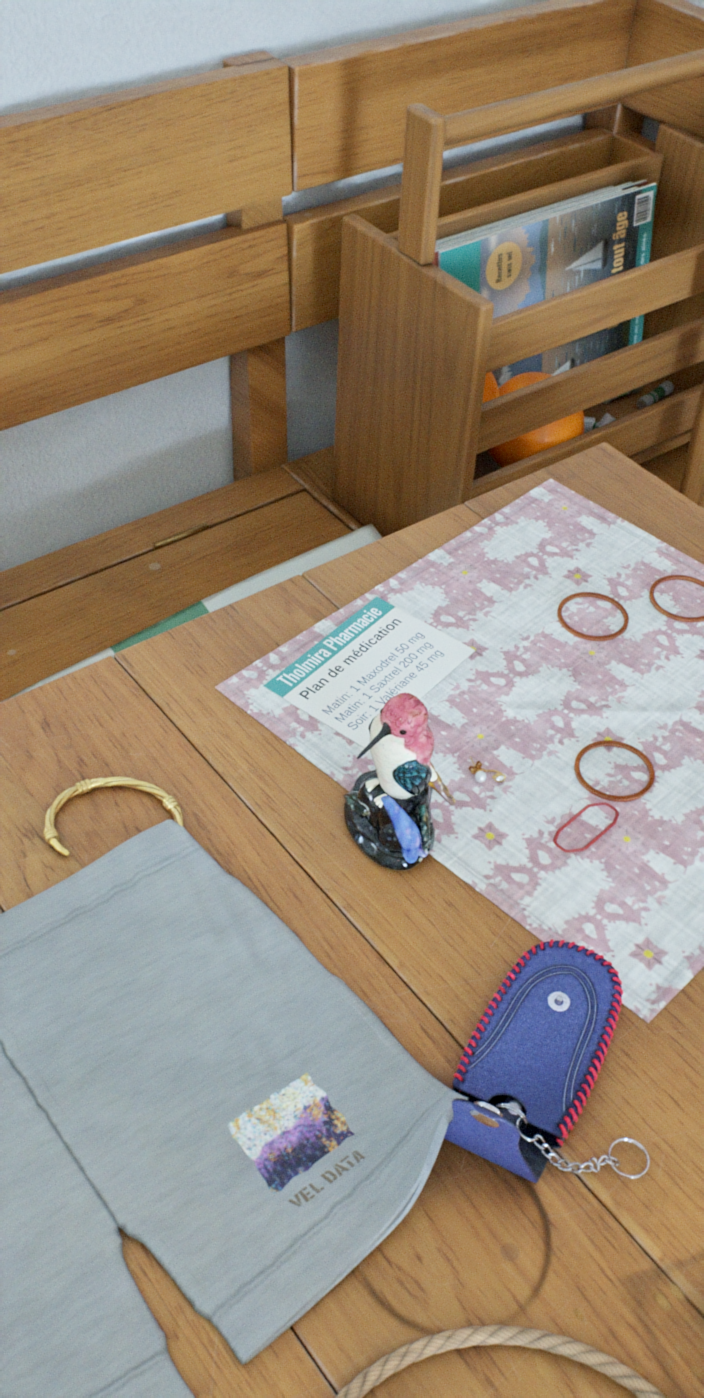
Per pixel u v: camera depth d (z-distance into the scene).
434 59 1.251
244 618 0.823
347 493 1.371
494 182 1.388
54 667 1.204
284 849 0.698
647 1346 0.531
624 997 0.644
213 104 1.145
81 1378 0.508
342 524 1.374
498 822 0.717
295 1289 0.534
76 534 1.393
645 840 0.713
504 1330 0.524
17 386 1.183
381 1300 0.537
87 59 1.107
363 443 1.310
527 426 1.228
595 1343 0.531
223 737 0.752
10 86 1.081
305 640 0.810
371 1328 0.530
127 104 1.098
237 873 0.685
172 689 0.777
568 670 0.804
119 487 1.392
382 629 0.819
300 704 0.770
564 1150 0.588
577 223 1.328
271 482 1.418
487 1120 0.526
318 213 1.284
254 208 1.247
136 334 1.229
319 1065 0.606
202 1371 0.516
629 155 1.450
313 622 0.824
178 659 0.794
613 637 0.824
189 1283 0.535
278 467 1.437
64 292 1.163
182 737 0.750
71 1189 0.559
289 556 1.332
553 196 1.319
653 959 0.660
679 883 0.694
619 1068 0.617
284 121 1.196
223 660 0.796
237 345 1.305
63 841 0.694
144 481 1.408
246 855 0.694
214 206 1.197
